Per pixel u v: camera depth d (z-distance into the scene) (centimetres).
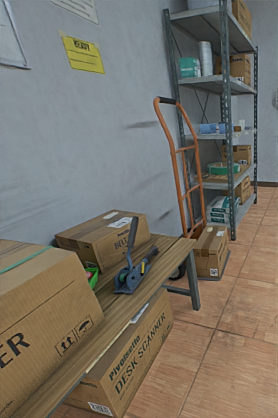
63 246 83.2
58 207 86.4
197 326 109.5
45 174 80.9
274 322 110.4
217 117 233.8
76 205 93.3
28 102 74.1
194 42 174.7
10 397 42.2
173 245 99.7
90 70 93.9
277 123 291.8
